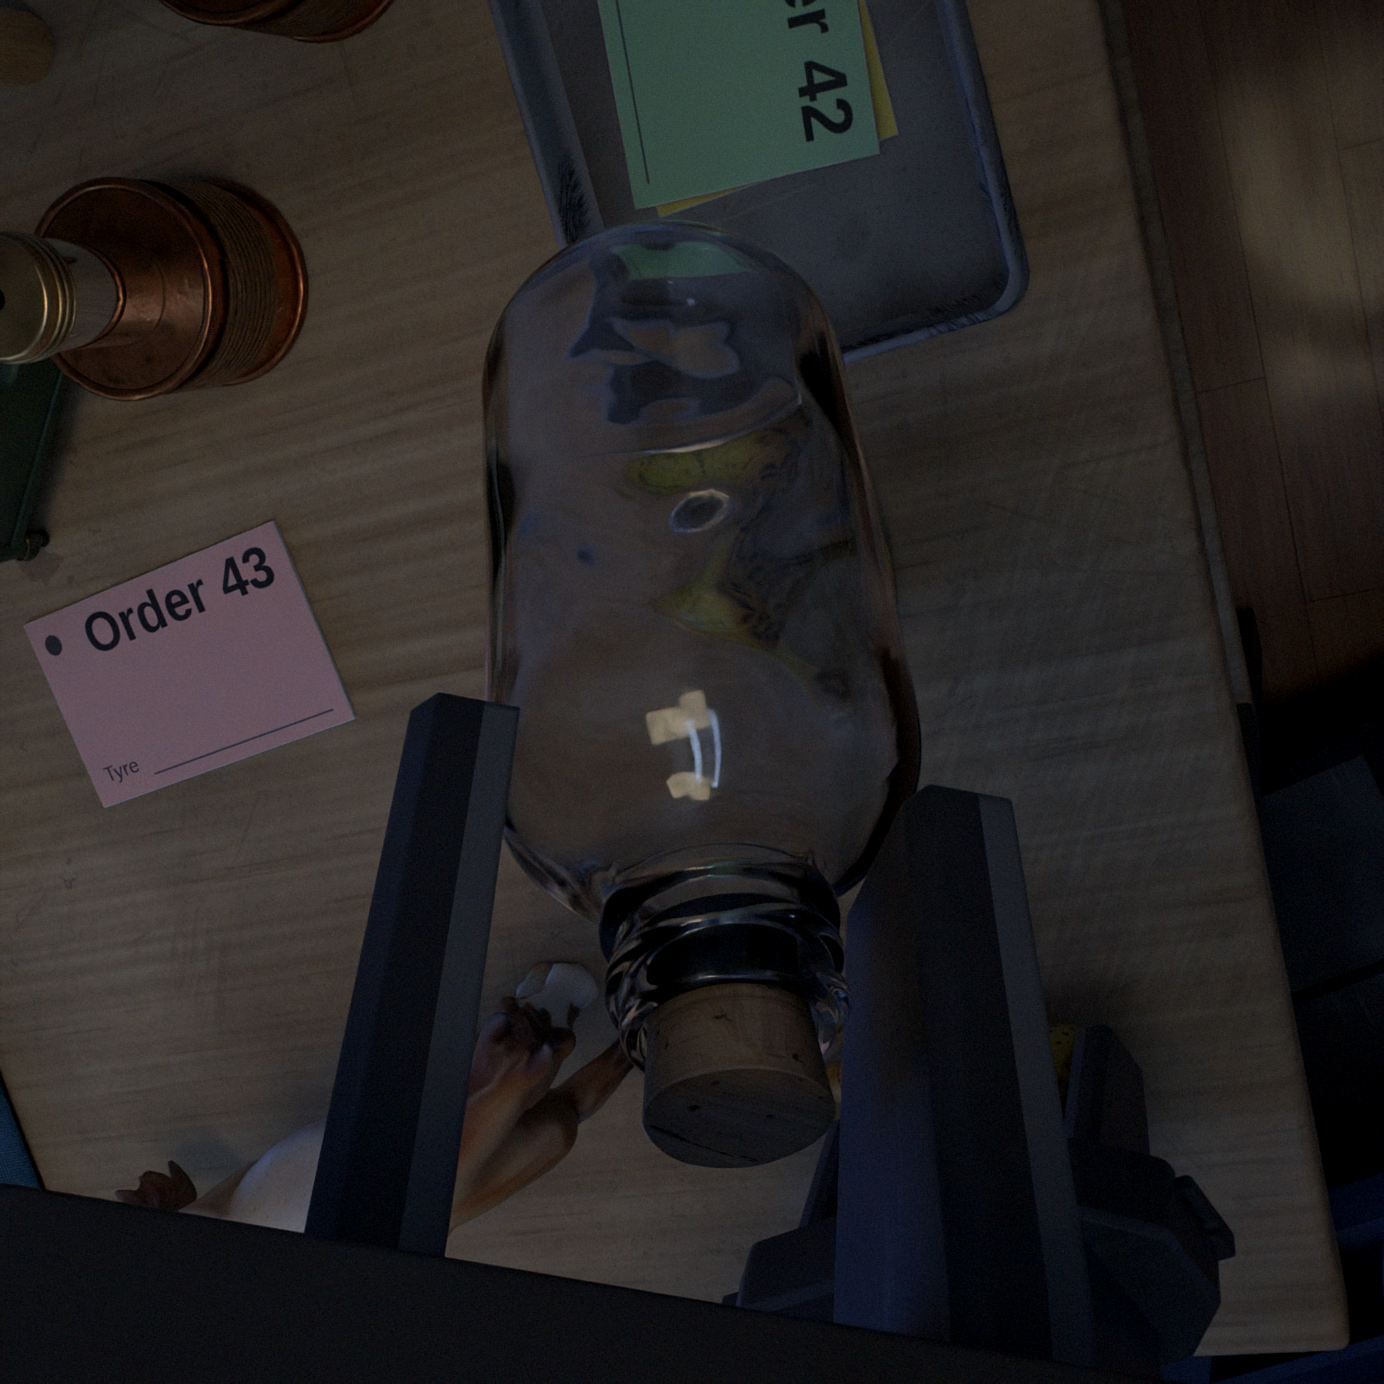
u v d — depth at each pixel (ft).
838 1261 0.507
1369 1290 3.342
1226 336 4.063
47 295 1.472
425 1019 0.433
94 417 1.901
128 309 1.587
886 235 1.574
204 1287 0.337
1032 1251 0.414
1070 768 1.668
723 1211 1.925
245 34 1.727
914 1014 0.478
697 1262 1.954
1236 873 1.645
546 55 1.623
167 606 1.929
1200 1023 1.696
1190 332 4.085
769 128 1.568
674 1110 0.482
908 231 1.567
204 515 1.891
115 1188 2.197
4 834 2.098
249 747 1.946
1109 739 1.649
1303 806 3.693
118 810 2.035
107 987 2.112
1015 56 1.513
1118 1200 1.379
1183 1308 1.396
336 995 2.009
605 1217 1.976
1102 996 1.720
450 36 1.663
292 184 1.755
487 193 1.694
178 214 1.604
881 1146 0.486
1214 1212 1.425
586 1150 1.959
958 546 1.644
